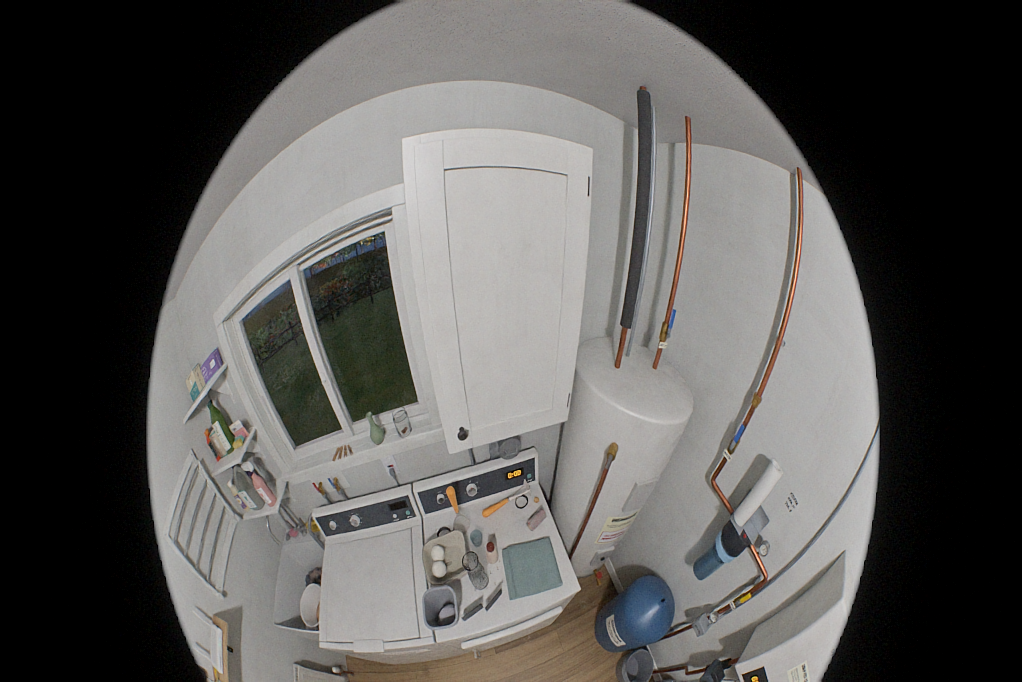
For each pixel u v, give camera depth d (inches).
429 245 13.99
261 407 23.12
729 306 19.83
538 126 16.80
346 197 15.03
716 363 24.83
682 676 30.81
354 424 36.28
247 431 21.42
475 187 12.62
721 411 25.41
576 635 55.51
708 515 29.52
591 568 51.67
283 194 9.18
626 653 49.25
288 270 16.63
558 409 28.51
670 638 37.76
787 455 13.56
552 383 26.23
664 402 25.30
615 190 24.10
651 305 35.67
